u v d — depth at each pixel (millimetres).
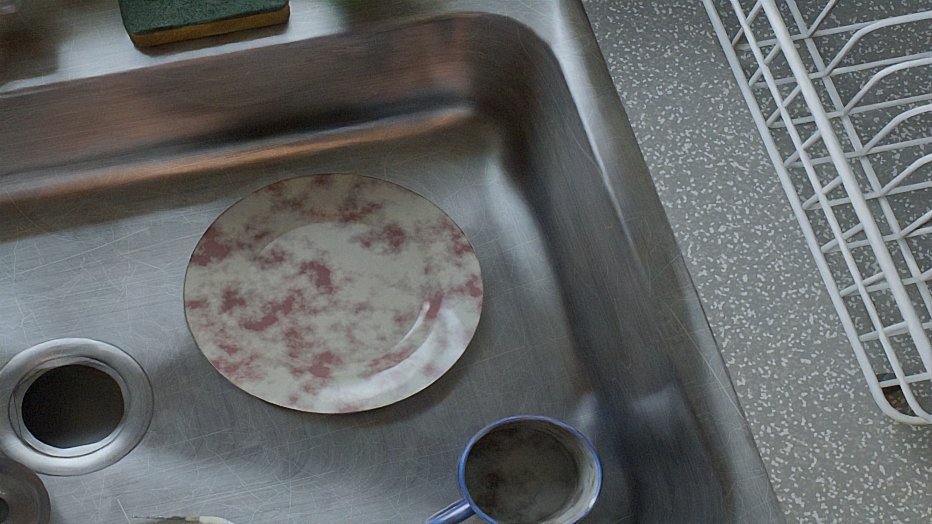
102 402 1071
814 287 787
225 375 936
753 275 790
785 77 841
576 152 856
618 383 906
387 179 1015
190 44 845
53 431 1056
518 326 970
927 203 808
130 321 972
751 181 813
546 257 984
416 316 968
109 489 924
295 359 955
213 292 964
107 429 1063
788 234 800
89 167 1000
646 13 859
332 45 861
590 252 888
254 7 821
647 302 786
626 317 840
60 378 1079
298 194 993
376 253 987
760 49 849
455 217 1003
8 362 958
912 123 829
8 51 843
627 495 916
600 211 835
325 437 939
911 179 814
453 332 952
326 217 996
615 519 911
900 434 752
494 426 850
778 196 810
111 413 1068
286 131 1012
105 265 988
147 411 945
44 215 1002
